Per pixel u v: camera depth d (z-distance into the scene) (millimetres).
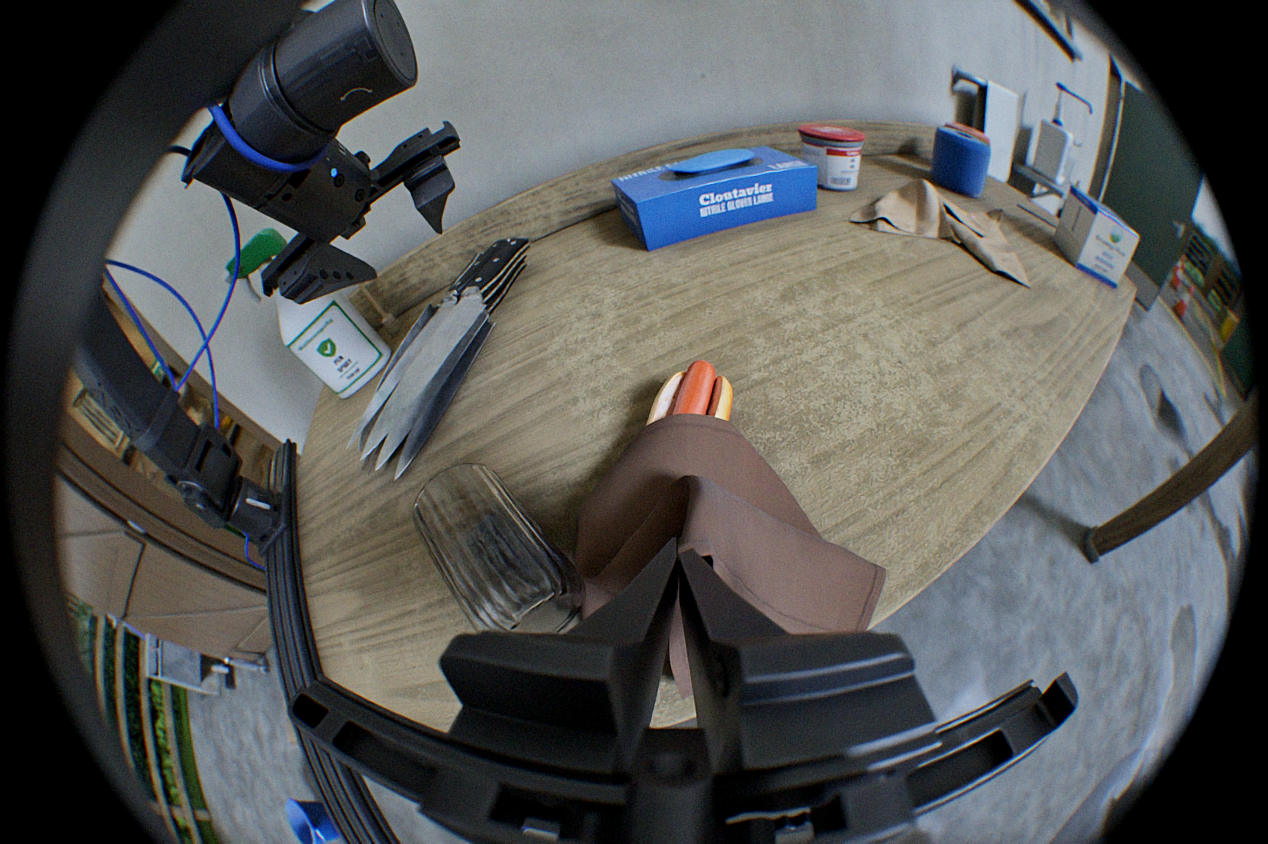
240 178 63
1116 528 385
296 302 168
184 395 2064
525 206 433
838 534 179
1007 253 259
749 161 352
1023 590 612
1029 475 148
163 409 127
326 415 395
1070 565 546
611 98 367
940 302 247
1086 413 745
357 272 213
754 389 247
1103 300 174
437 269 454
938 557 151
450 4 181
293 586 230
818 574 157
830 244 324
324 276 174
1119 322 150
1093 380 148
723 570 116
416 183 164
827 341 254
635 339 303
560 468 250
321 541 272
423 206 171
